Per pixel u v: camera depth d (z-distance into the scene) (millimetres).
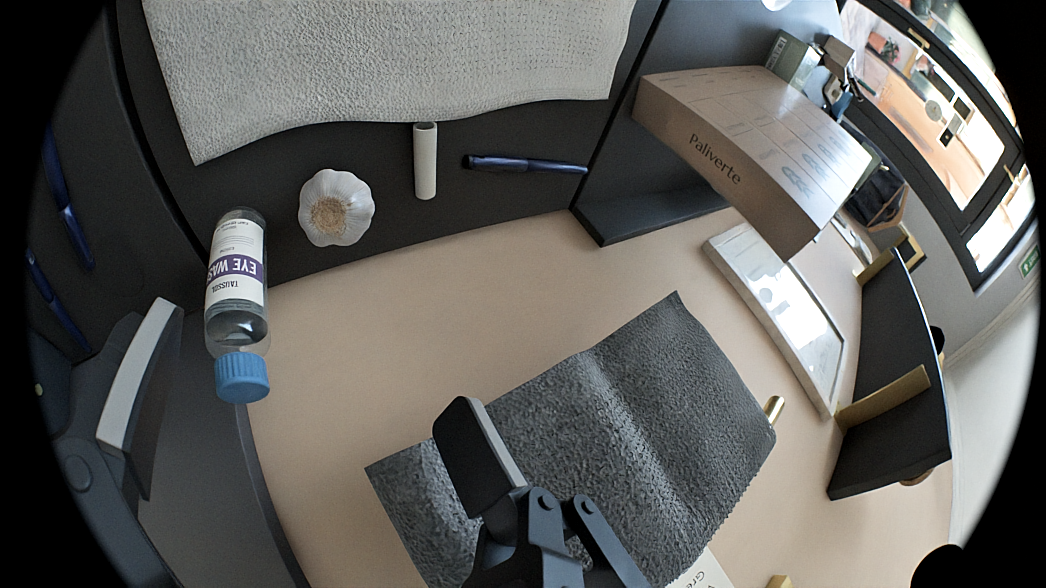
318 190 143
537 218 351
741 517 189
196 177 102
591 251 341
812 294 429
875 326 409
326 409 176
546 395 134
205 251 147
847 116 1300
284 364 183
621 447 123
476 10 128
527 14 142
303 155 145
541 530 60
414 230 254
